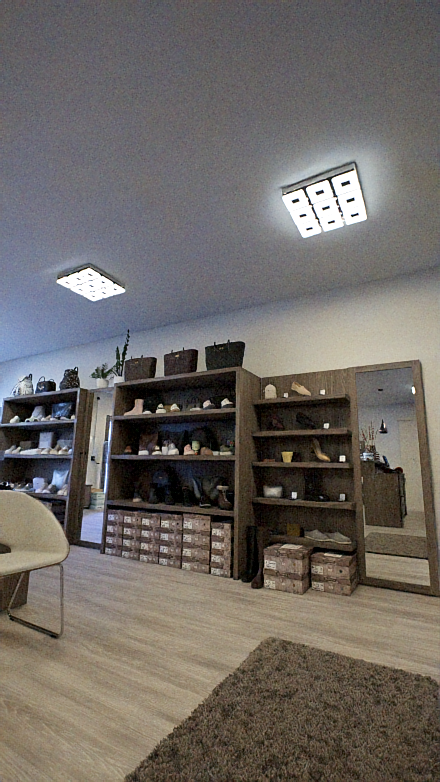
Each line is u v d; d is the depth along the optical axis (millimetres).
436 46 1503
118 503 3796
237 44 1521
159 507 3525
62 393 4645
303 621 2200
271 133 1933
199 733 1211
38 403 5454
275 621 2192
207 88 1707
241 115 1837
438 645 1912
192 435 3872
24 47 1544
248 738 1194
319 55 1554
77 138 1987
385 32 1461
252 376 3596
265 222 2643
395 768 1076
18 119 1878
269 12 1407
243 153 2063
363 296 3420
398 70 1602
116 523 3766
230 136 1958
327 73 1626
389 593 2739
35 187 2349
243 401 3369
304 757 1118
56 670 1599
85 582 2837
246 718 1297
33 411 5636
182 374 3690
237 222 2650
